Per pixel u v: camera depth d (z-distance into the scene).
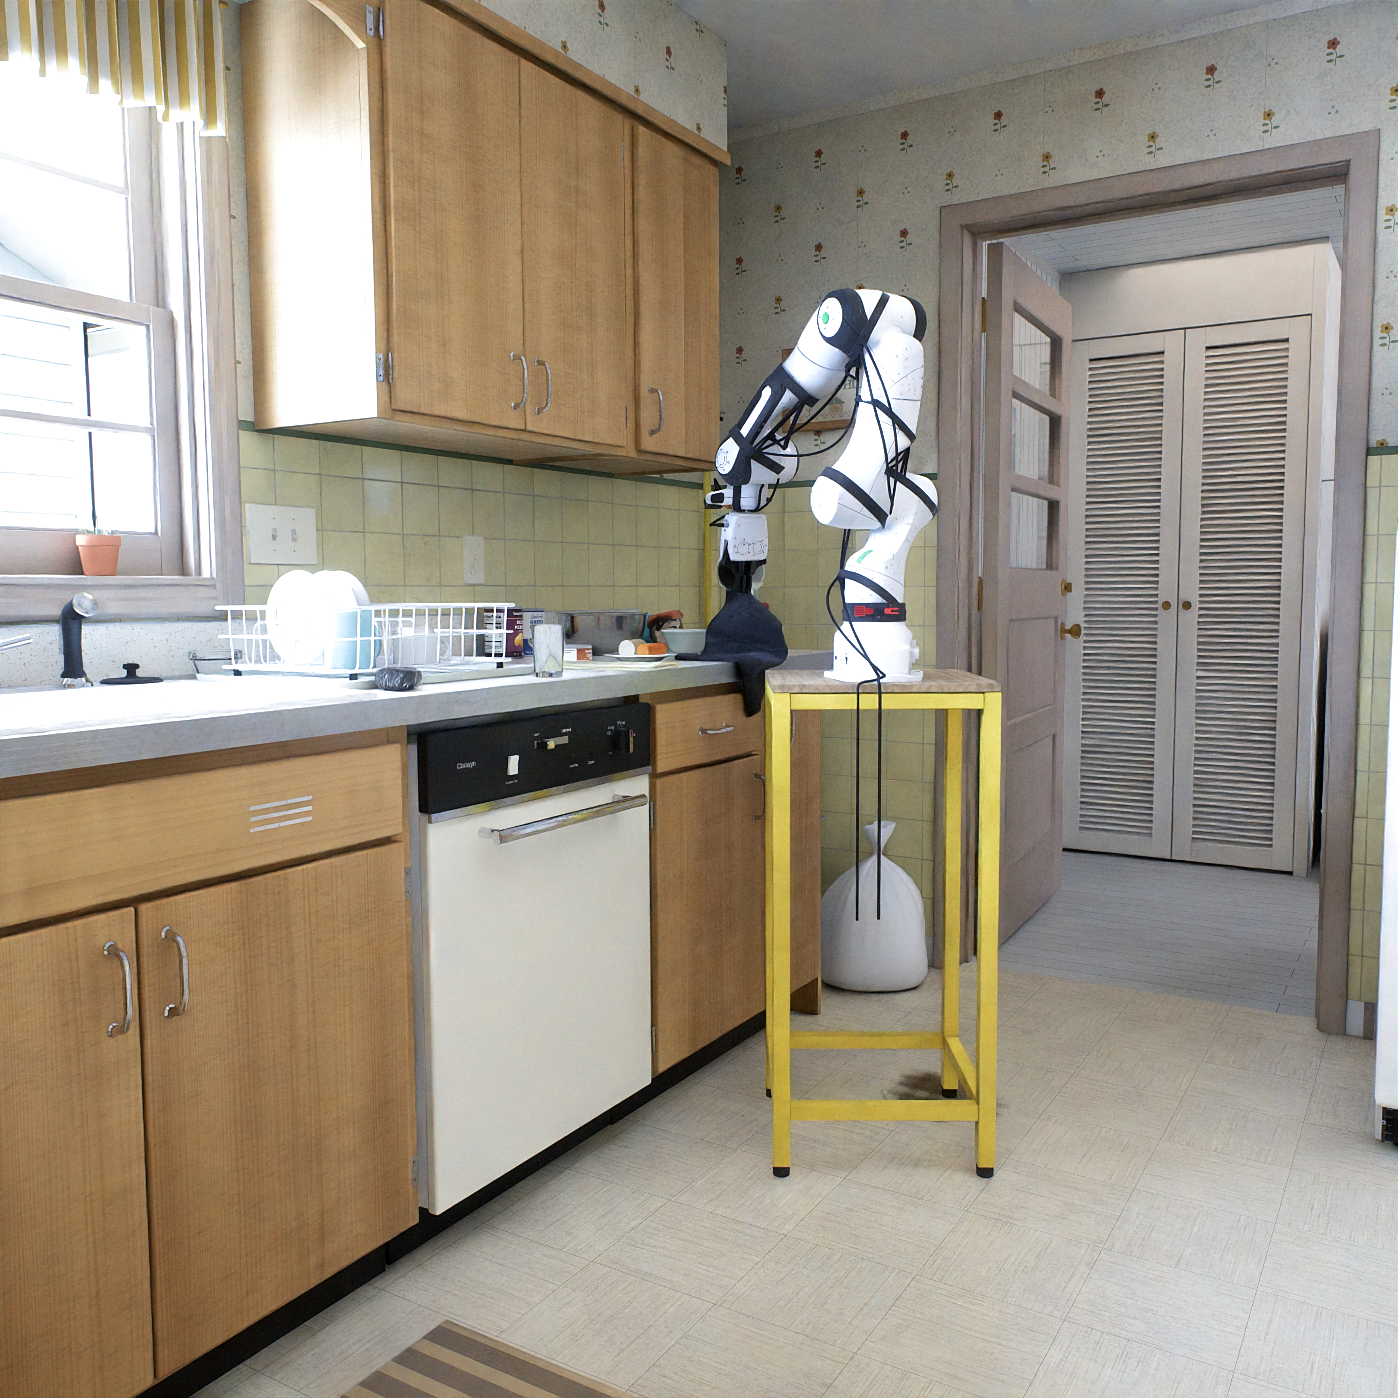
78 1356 1.393
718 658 2.599
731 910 2.636
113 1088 1.417
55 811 1.345
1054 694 4.182
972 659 3.432
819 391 2.395
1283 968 3.436
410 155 2.136
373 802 1.743
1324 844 2.925
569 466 3.070
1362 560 2.830
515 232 2.378
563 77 2.517
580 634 2.817
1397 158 2.748
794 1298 1.848
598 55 2.589
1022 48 3.079
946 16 2.905
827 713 3.584
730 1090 2.617
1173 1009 3.106
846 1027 2.990
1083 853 4.940
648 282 2.771
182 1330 1.508
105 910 1.412
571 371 2.544
